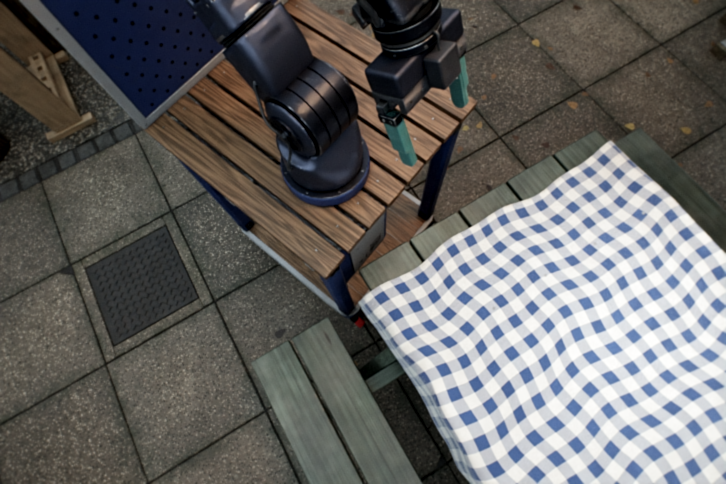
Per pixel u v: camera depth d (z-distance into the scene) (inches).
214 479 57.83
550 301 34.54
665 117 72.84
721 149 70.14
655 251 35.42
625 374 32.32
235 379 62.19
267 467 57.95
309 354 45.75
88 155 77.43
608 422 31.27
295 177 32.28
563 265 35.49
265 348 63.49
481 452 30.99
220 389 61.84
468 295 35.11
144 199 73.47
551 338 33.54
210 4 21.90
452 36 16.37
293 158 30.25
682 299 33.96
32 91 69.03
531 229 36.74
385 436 42.54
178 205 72.68
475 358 33.37
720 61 76.07
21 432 61.46
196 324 65.36
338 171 31.42
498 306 34.65
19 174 76.94
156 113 38.19
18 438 61.20
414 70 15.65
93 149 77.79
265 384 44.96
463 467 32.87
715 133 71.21
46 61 82.90
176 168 75.25
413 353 33.51
